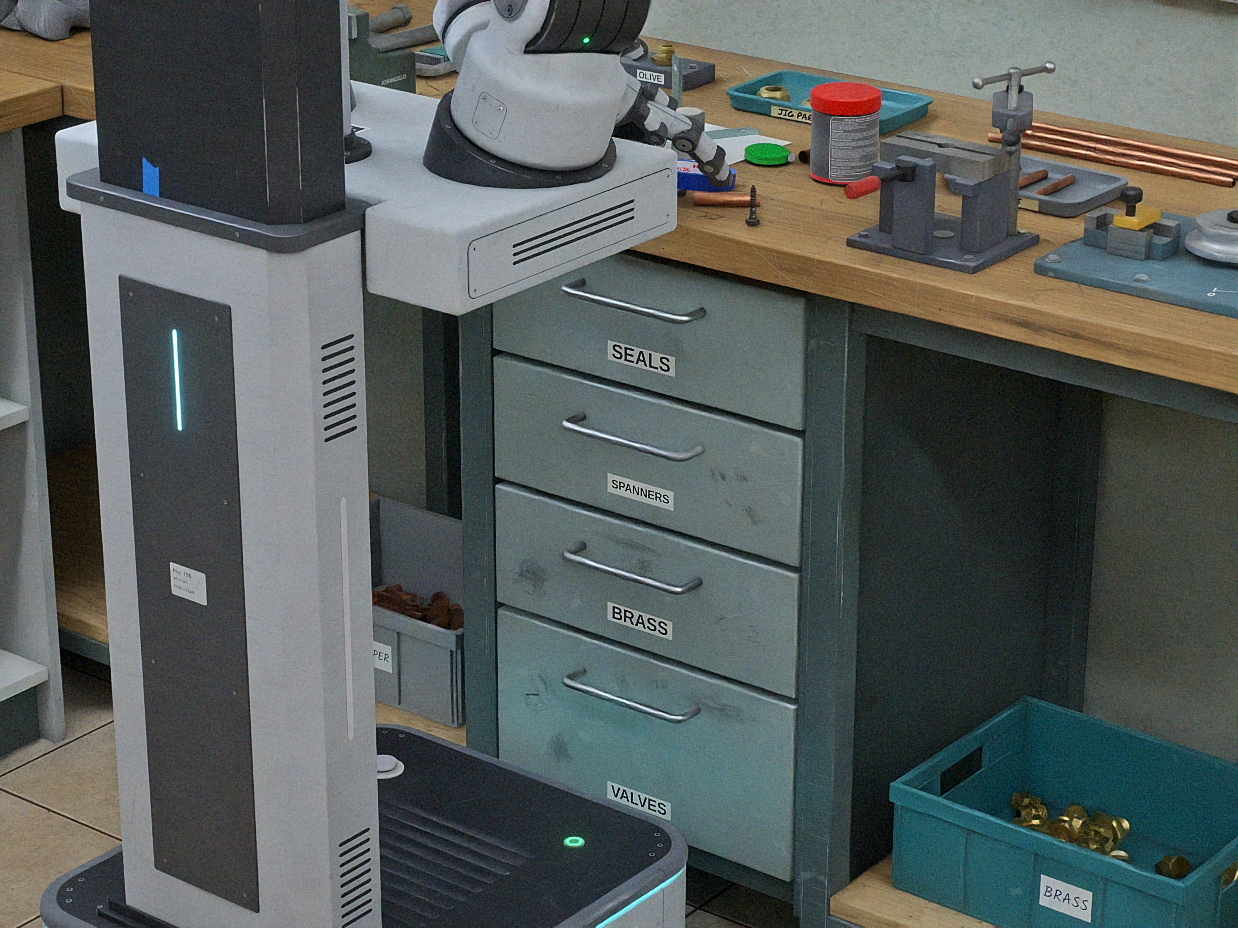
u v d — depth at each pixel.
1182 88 3.486
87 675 4.212
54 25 3.896
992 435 3.517
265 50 2.628
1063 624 3.721
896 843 3.369
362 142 2.879
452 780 3.365
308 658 2.822
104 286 2.821
